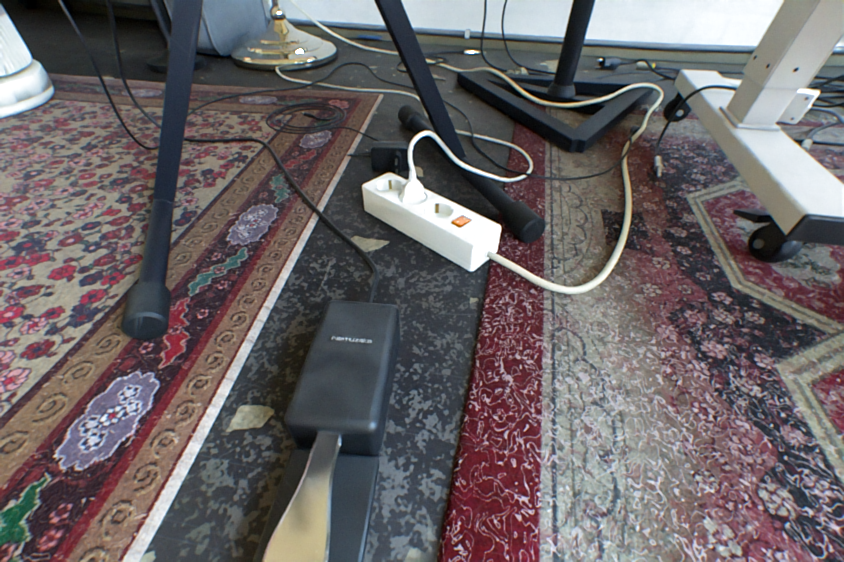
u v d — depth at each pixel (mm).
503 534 269
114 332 395
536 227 496
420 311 429
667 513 280
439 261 492
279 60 1078
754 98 554
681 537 269
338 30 1409
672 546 265
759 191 480
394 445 319
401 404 346
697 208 584
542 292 446
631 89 917
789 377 366
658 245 515
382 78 1061
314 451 271
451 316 424
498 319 415
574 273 471
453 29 1326
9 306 420
